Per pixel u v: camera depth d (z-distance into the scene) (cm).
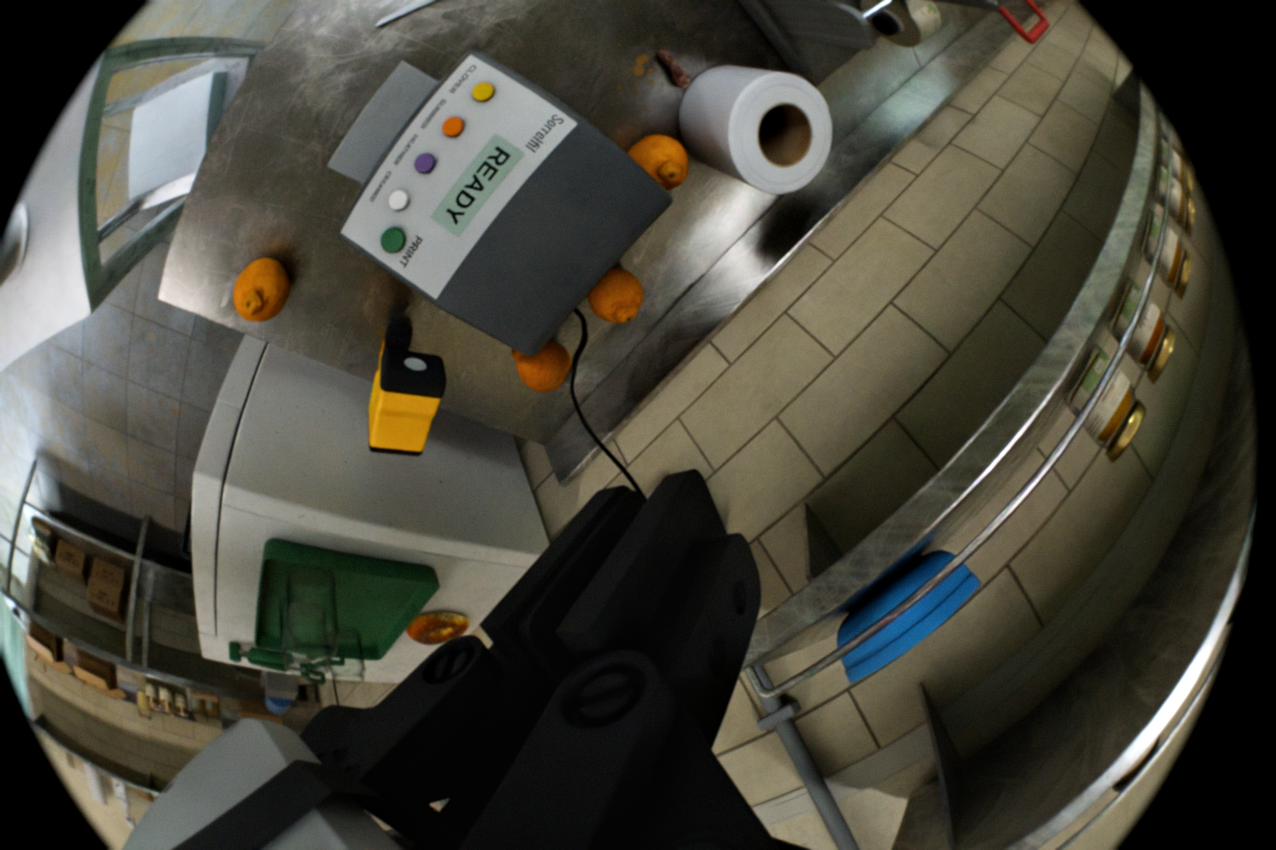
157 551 138.9
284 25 16.7
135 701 81.0
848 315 46.5
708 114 37.3
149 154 36.6
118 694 63.8
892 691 32.3
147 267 69.3
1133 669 8.7
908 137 41.9
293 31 18.0
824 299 49.2
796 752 34.3
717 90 35.4
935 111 38.6
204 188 25.0
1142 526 16.4
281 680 86.7
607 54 34.0
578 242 34.9
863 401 43.2
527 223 32.4
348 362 49.7
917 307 40.5
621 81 37.0
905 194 43.1
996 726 23.2
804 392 48.4
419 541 50.3
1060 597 22.8
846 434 43.8
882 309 43.6
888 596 21.6
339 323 45.5
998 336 33.0
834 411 45.3
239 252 32.8
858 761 31.4
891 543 19.6
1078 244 24.5
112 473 99.2
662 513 6.5
